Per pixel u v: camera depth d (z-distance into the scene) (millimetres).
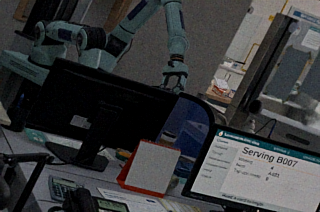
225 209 2312
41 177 2060
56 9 3259
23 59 3084
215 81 5980
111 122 2295
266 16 8913
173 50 3051
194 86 5000
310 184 2296
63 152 2359
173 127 3259
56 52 3044
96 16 4746
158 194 2283
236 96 3874
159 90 2354
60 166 2235
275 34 3751
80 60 2714
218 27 4903
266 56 3778
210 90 5615
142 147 2249
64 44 3268
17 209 1662
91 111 2296
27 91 3375
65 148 2417
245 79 3854
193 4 4780
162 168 2279
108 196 2094
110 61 3360
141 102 2323
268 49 3768
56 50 3046
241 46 8933
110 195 2111
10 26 4417
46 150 2356
